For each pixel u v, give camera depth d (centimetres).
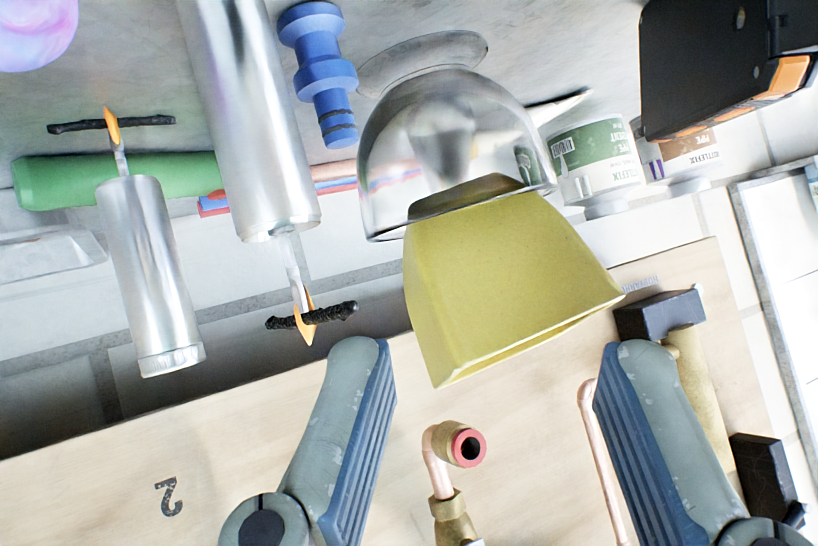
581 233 72.6
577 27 31.9
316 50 21.7
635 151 78.3
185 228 54.2
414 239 26.5
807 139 93.5
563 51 35.4
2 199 32.4
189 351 24.6
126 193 24.3
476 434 36.7
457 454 36.0
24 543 35.0
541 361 51.4
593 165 59.6
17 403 47.1
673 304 53.3
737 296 82.2
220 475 39.8
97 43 20.6
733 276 82.4
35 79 21.9
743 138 87.5
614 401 11.4
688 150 62.8
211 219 55.2
